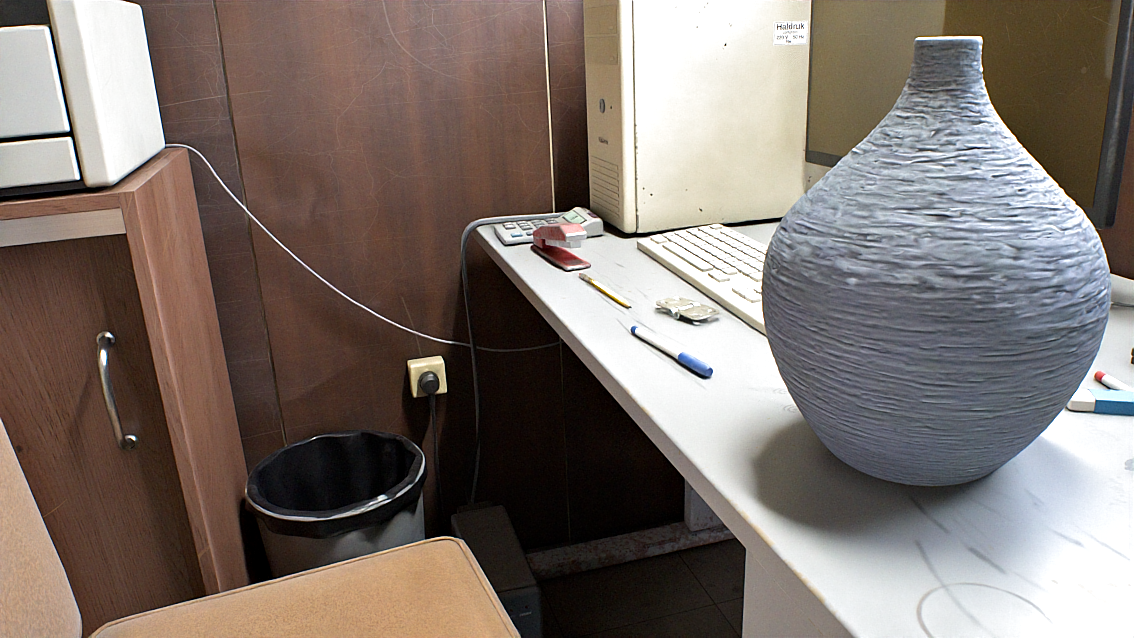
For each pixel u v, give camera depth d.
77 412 1.012
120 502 1.061
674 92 1.247
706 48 1.240
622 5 1.187
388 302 1.517
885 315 0.491
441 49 1.410
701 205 1.316
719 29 1.237
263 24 1.320
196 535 1.064
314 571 0.978
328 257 1.462
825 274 0.518
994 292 0.470
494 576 1.297
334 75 1.374
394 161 1.444
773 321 0.573
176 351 1.039
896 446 0.535
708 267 1.059
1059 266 0.476
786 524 0.542
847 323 0.508
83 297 0.974
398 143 1.437
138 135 1.070
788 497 0.573
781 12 1.256
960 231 0.481
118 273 0.978
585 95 1.504
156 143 1.184
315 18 1.339
